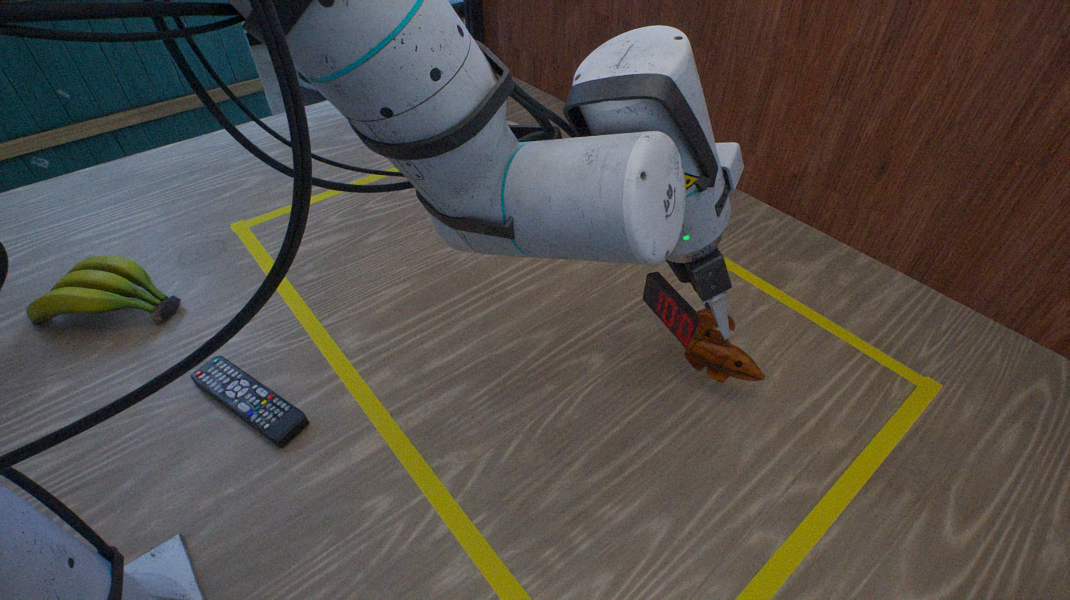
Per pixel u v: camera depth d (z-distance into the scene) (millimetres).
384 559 585
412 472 661
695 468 672
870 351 819
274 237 1000
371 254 969
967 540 609
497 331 836
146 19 1727
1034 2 673
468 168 390
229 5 310
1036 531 617
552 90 1477
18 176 1721
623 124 416
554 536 607
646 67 399
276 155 1223
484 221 429
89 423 325
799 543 605
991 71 737
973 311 888
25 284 895
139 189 1113
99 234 999
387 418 717
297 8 278
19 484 411
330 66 311
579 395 751
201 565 576
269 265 941
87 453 670
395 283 913
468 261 959
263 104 2105
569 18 1310
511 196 420
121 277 816
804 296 907
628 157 369
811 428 717
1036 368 799
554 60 1418
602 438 701
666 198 396
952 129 803
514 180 419
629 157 369
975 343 835
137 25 1720
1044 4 666
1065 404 751
